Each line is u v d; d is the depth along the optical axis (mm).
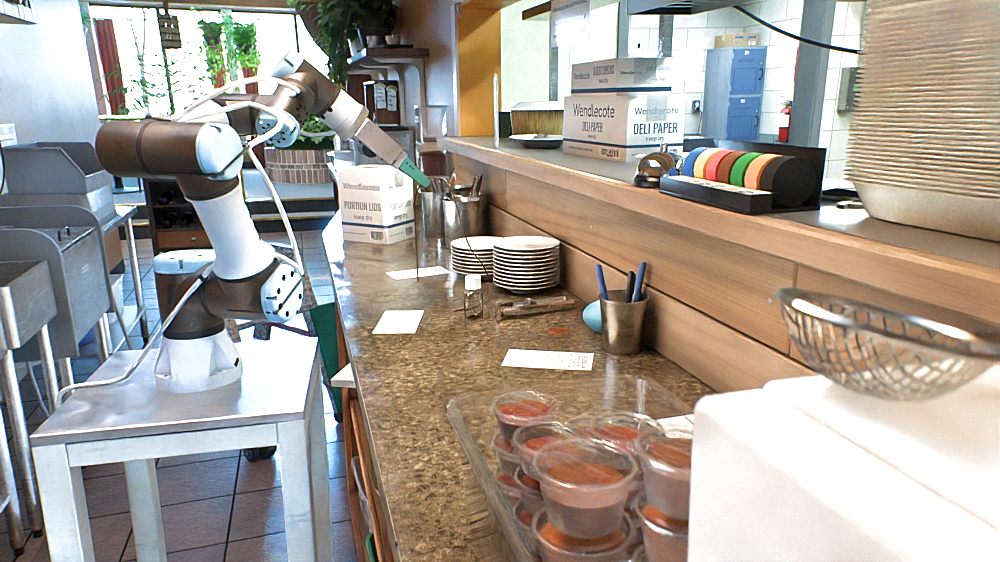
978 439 261
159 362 1158
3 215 3121
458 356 1181
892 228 729
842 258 686
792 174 833
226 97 1164
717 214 878
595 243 1412
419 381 1079
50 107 4724
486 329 1317
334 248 2042
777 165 830
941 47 669
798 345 290
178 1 5698
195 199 991
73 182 3388
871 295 745
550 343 1238
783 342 883
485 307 1454
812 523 240
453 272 1749
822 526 235
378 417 961
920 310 690
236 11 11053
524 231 1840
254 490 2722
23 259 2644
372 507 1704
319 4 3997
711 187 895
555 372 1108
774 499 258
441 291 1579
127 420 1051
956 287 575
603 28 3312
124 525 2529
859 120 778
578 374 1099
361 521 2223
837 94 3730
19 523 2368
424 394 1032
